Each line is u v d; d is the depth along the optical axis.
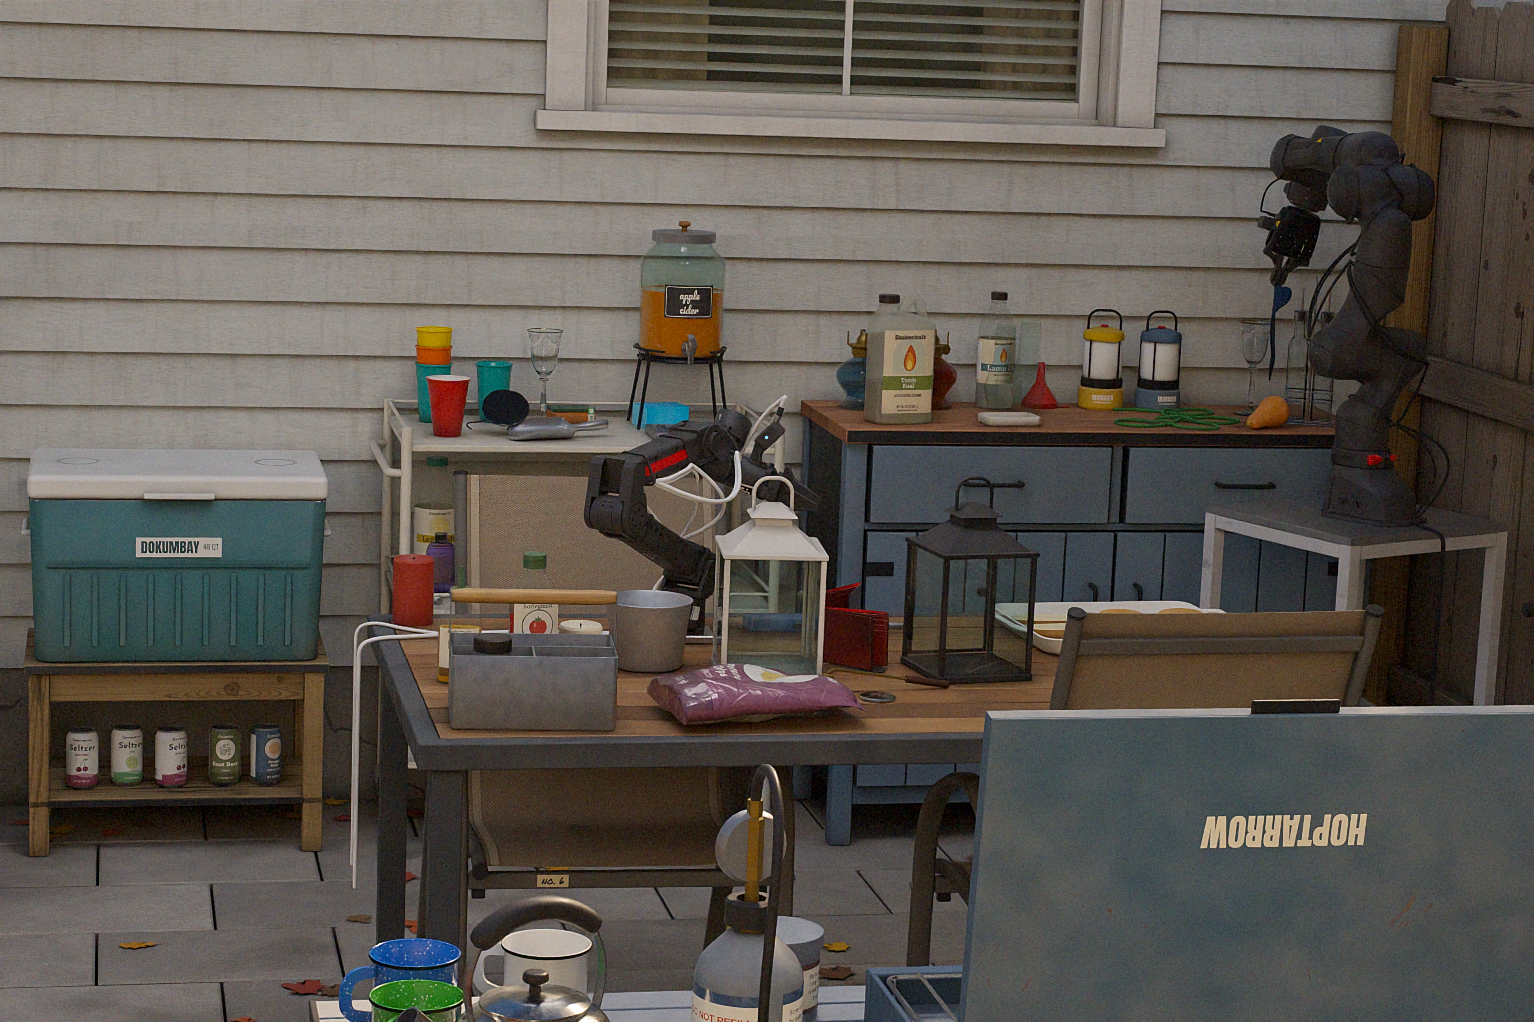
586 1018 2.692
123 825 6.570
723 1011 2.729
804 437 6.879
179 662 6.317
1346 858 2.692
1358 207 6.272
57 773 6.509
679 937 5.958
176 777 6.422
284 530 6.304
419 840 6.545
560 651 4.562
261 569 6.311
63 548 6.221
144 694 6.314
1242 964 2.702
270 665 6.336
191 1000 5.487
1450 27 6.965
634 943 5.909
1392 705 7.219
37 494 6.186
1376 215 6.239
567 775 5.345
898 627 5.273
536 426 6.449
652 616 4.870
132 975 5.606
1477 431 6.819
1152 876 2.659
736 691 4.539
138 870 6.251
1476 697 6.427
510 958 3.008
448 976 2.966
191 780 6.496
